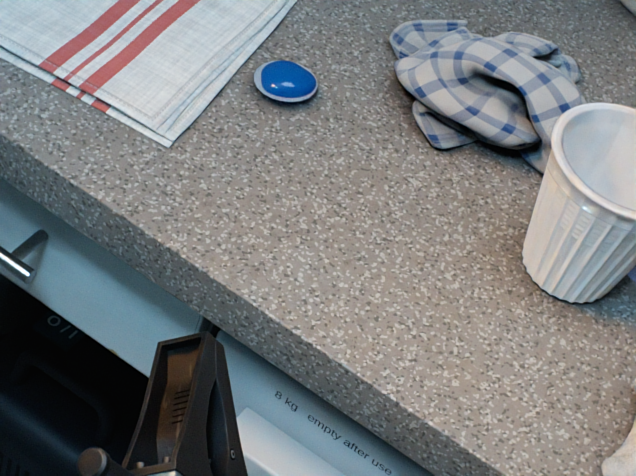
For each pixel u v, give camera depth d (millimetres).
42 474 1530
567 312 957
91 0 1041
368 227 964
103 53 1004
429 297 935
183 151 969
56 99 972
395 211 981
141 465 598
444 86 1023
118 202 922
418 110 1039
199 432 618
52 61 984
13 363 1567
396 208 983
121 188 931
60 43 998
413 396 876
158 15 1048
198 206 938
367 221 968
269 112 1017
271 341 904
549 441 879
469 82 1036
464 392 888
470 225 990
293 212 956
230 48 1042
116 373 1593
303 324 892
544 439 879
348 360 882
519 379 907
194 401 620
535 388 905
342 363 879
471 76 1034
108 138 959
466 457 863
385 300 923
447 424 868
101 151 949
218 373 654
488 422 877
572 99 1029
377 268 941
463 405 881
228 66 1034
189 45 1032
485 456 859
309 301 906
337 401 901
